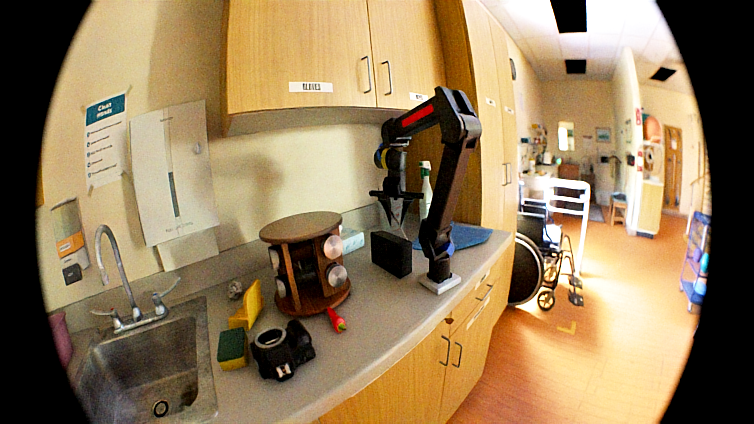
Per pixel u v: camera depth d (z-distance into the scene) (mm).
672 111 1473
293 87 522
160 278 548
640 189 1845
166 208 503
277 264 495
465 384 902
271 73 478
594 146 3841
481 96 890
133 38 341
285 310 531
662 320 655
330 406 326
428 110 503
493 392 1032
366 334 465
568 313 1388
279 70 490
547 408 781
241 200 758
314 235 494
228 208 728
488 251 747
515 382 1039
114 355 301
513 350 1278
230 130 597
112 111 359
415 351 540
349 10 584
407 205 681
